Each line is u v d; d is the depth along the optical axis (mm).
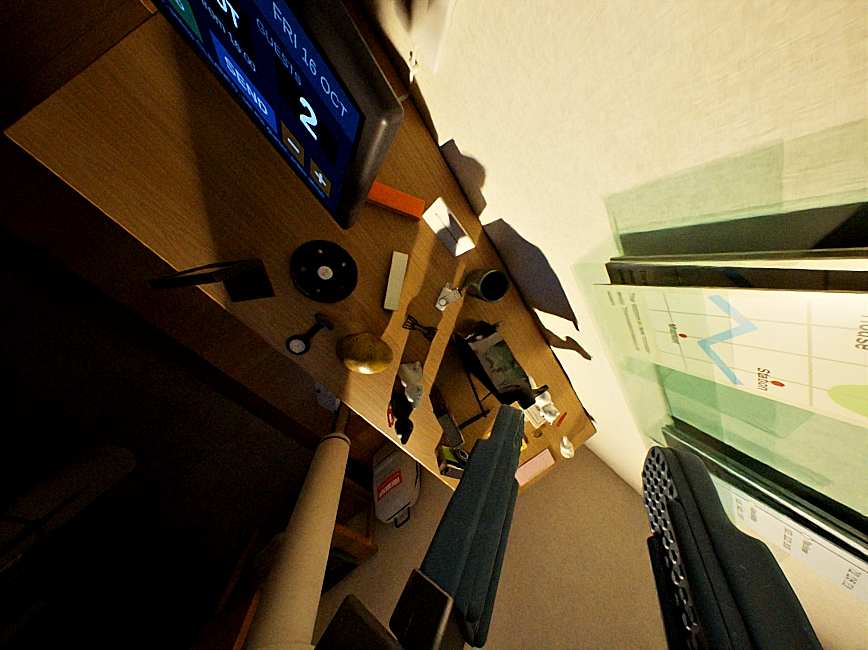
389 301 383
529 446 610
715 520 57
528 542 824
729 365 160
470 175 329
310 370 400
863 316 99
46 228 798
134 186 277
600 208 199
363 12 285
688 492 64
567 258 277
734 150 117
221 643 910
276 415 1208
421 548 1033
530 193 256
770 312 123
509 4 155
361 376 428
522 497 945
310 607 427
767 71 96
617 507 755
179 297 952
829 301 104
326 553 520
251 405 1160
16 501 796
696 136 125
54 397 950
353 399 438
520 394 358
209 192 296
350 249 357
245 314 349
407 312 412
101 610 1062
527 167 235
